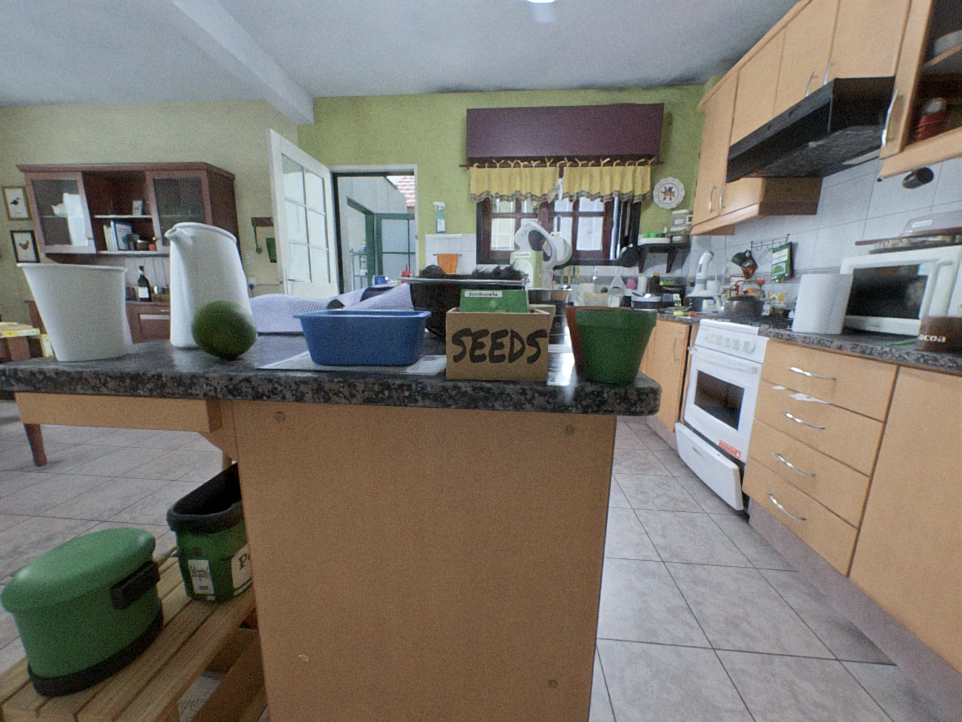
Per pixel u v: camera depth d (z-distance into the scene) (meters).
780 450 1.308
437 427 0.406
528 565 0.429
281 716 0.509
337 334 0.394
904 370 0.909
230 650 0.794
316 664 0.486
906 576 0.891
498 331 0.356
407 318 0.386
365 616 0.464
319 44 2.330
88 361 0.430
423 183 3.025
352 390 0.368
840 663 0.966
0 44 2.373
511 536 0.424
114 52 2.438
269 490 0.440
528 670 0.458
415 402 0.365
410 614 0.457
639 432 2.551
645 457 2.163
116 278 0.445
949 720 0.840
